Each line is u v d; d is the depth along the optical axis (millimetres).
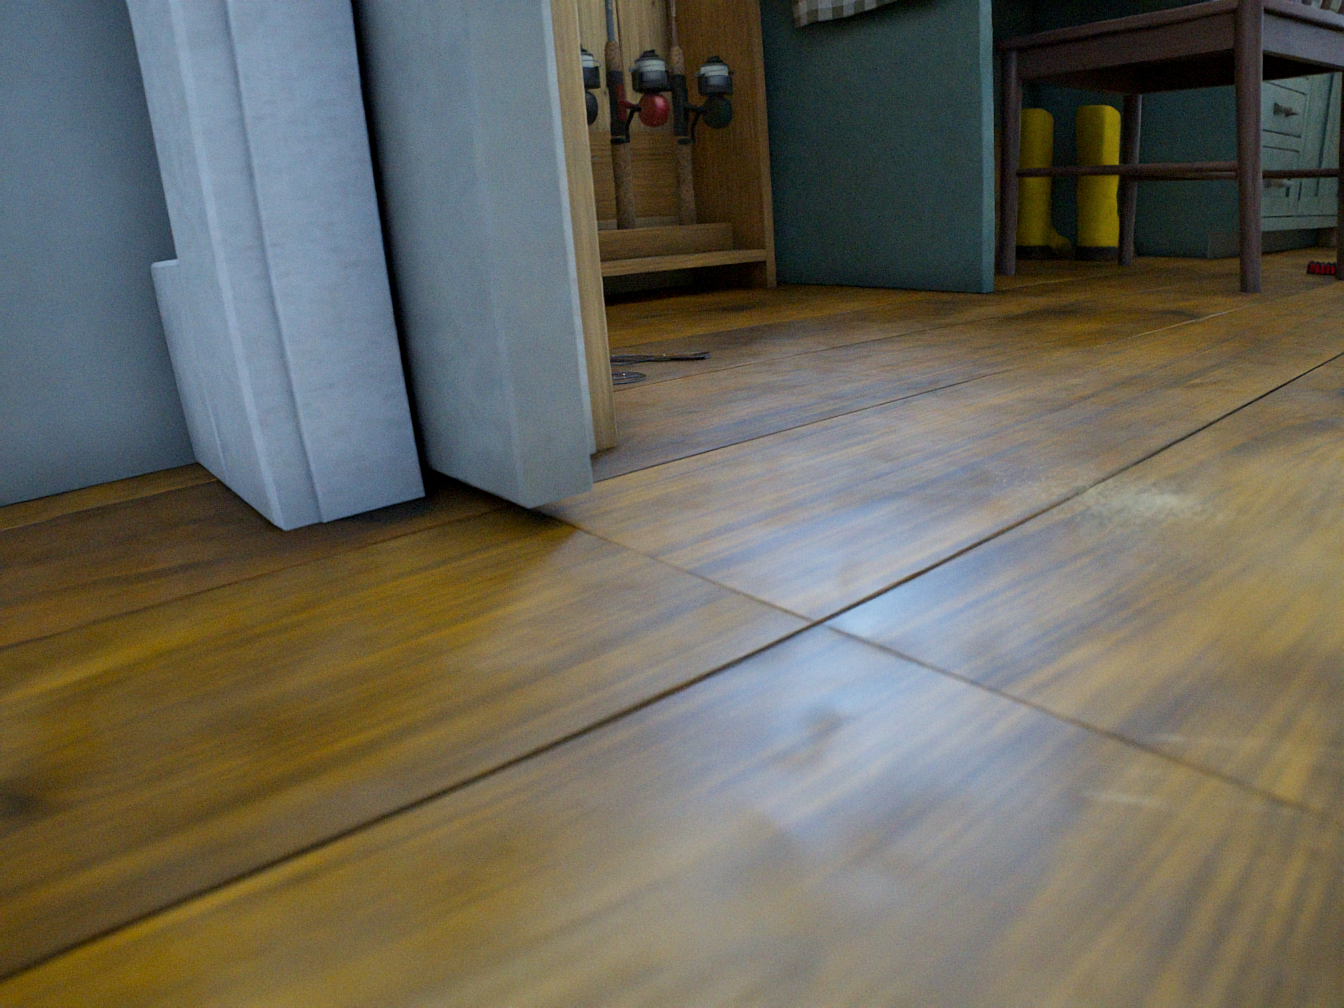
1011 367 652
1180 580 277
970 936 144
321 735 221
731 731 215
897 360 701
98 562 355
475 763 207
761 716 221
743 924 152
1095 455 420
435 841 179
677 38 1286
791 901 157
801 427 505
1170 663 227
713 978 140
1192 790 175
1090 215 1763
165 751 214
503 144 309
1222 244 1920
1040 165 1790
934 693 225
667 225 1468
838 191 1318
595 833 180
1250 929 137
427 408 403
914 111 1169
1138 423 475
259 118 325
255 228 341
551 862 171
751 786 193
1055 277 1425
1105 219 1765
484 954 147
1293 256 1950
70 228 439
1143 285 1263
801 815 182
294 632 282
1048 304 1044
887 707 220
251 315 350
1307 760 180
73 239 442
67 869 169
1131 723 202
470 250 328
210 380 409
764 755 204
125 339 473
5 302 428
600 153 1351
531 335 339
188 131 322
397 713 231
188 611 301
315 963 145
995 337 799
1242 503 342
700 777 197
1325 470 376
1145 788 178
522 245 326
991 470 406
